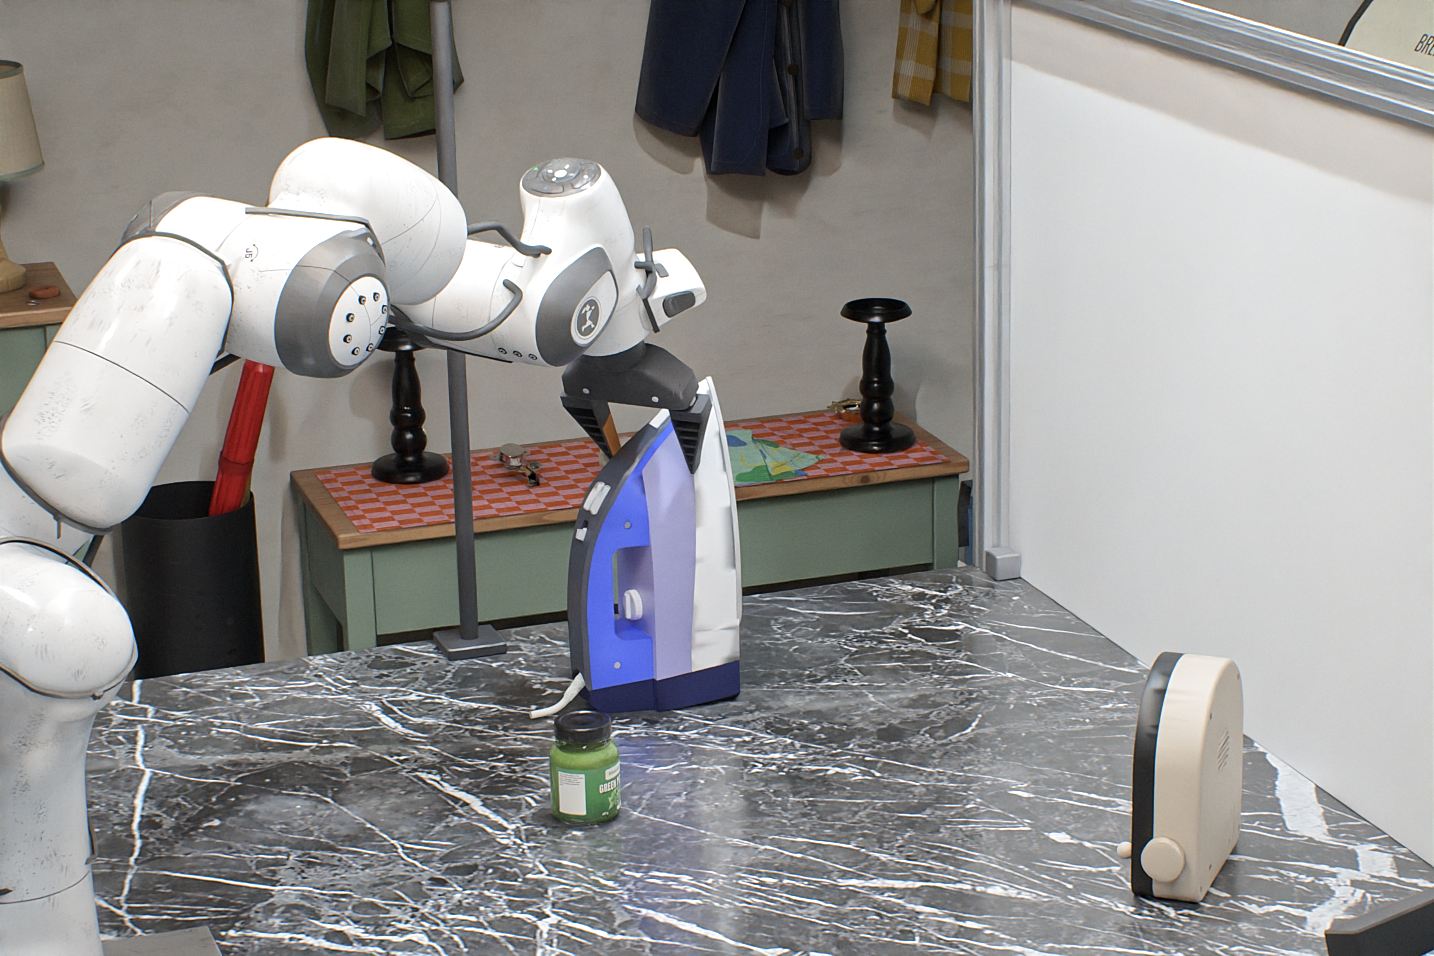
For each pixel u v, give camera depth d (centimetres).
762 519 460.2
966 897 257.9
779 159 471.0
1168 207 292.1
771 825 272.9
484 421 480.9
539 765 287.1
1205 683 253.7
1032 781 280.9
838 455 468.4
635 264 278.4
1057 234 315.4
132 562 451.5
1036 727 293.2
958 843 268.3
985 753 287.4
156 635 452.2
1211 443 289.7
